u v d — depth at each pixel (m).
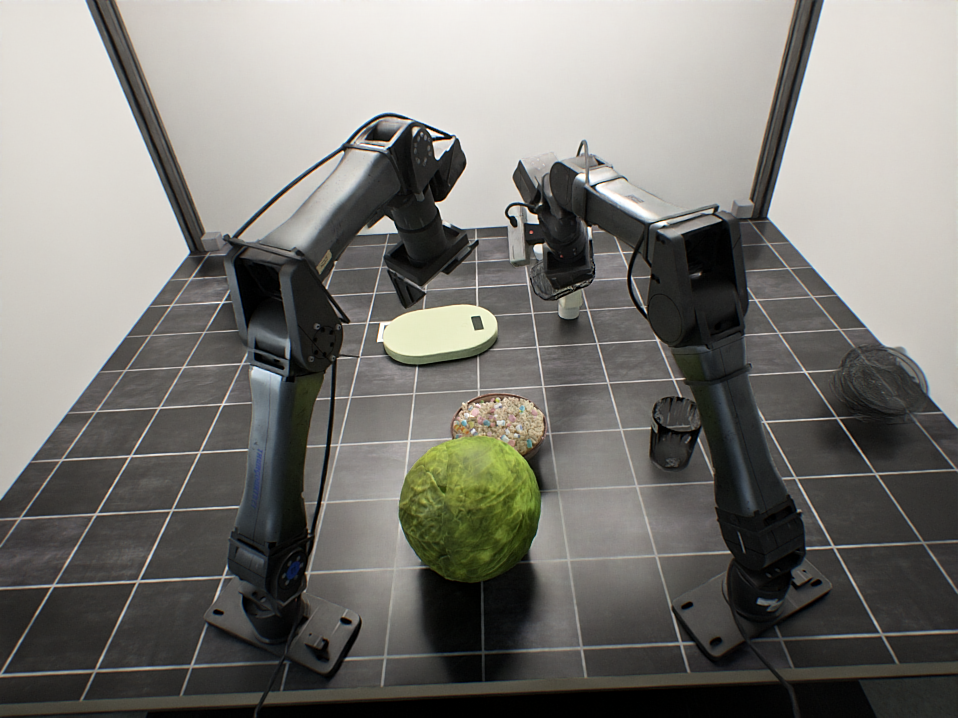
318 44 1.262
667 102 1.350
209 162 1.416
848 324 1.128
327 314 0.591
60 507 0.891
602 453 0.912
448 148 0.743
